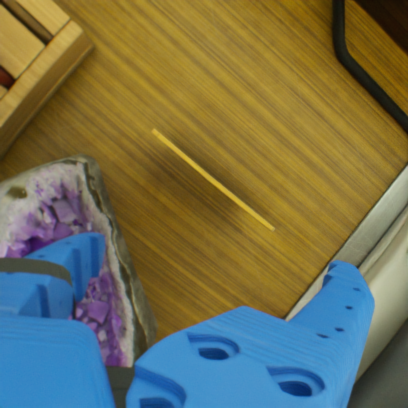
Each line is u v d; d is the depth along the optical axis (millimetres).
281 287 242
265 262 238
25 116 177
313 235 246
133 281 205
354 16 242
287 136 236
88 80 198
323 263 249
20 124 178
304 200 242
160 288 220
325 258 249
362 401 194
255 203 233
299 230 243
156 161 214
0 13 154
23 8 160
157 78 210
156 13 206
